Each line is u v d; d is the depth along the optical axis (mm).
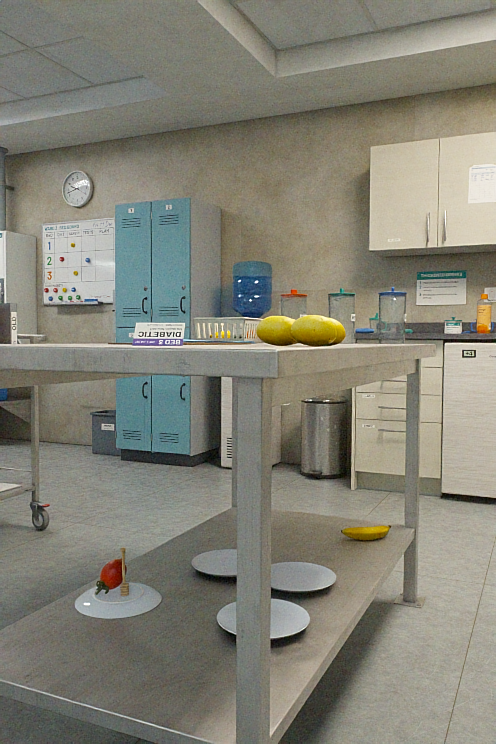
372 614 2047
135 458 4575
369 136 4208
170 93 4075
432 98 4038
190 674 1190
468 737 1415
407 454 2119
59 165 5250
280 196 4477
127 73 4144
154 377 4425
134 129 4780
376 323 4237
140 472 4205
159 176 4869
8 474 4122
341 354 1145
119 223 4493
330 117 4310
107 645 1300
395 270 4173
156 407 4428
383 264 4204
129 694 1122
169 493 3637
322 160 4344
